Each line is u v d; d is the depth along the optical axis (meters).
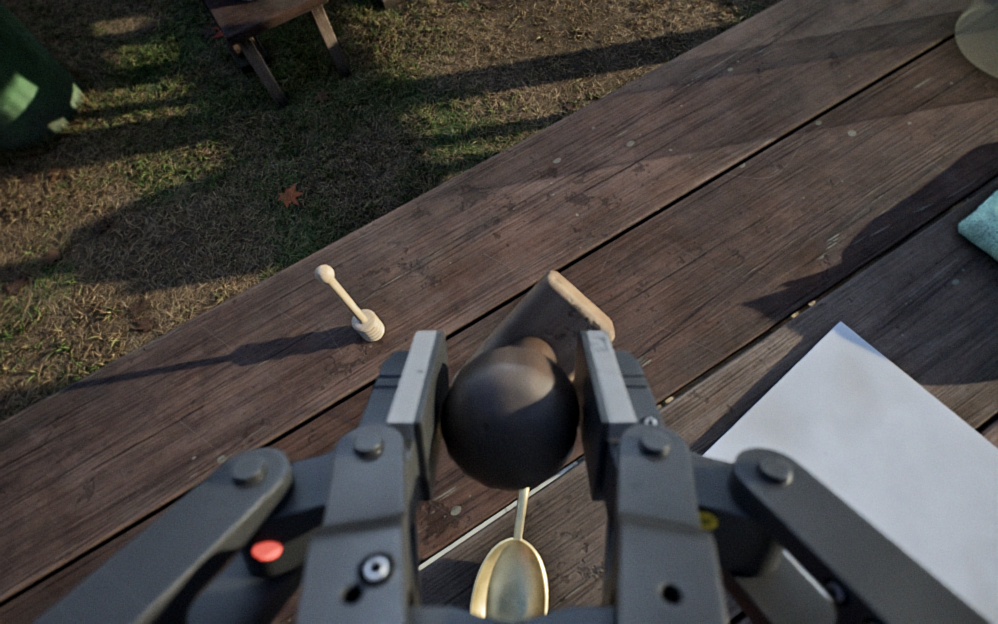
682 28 1.706
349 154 1.586
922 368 0.385
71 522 0.376
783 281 0.419
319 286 0.440
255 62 1.513
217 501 0.075
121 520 0.375
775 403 0.376
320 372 0.410
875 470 0.355
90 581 0.064
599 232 0.445
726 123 0.483
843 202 0.444
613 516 0.091
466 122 1.604
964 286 0.408
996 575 0.327
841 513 0.073
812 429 0.368
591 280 0.429
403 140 1.591
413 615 0.062
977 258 0.416
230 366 0.416
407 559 0.067
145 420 0.403
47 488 0.386
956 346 0.390
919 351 0.390
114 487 0.384
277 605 0.083
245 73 1.735
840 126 0.475
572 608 0.063
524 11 1.784
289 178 1.559
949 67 0.495
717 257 0.430
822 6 0.534
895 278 0.413
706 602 0.056
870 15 0.526
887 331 0.397
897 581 0.064
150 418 0.403
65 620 0.059
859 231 0.433
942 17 0.519
